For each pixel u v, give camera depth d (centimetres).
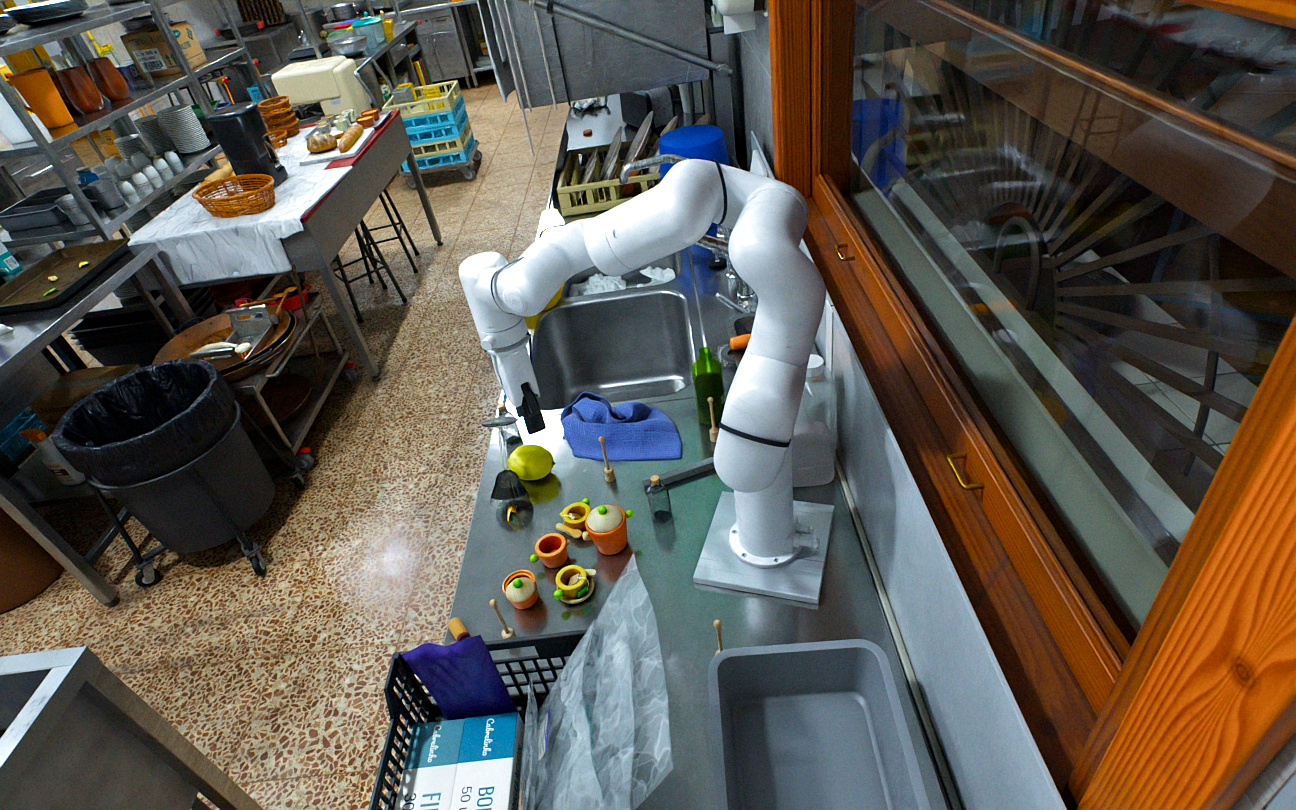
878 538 114.3
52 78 309.5
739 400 91.9
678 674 108.1
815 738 97.1
